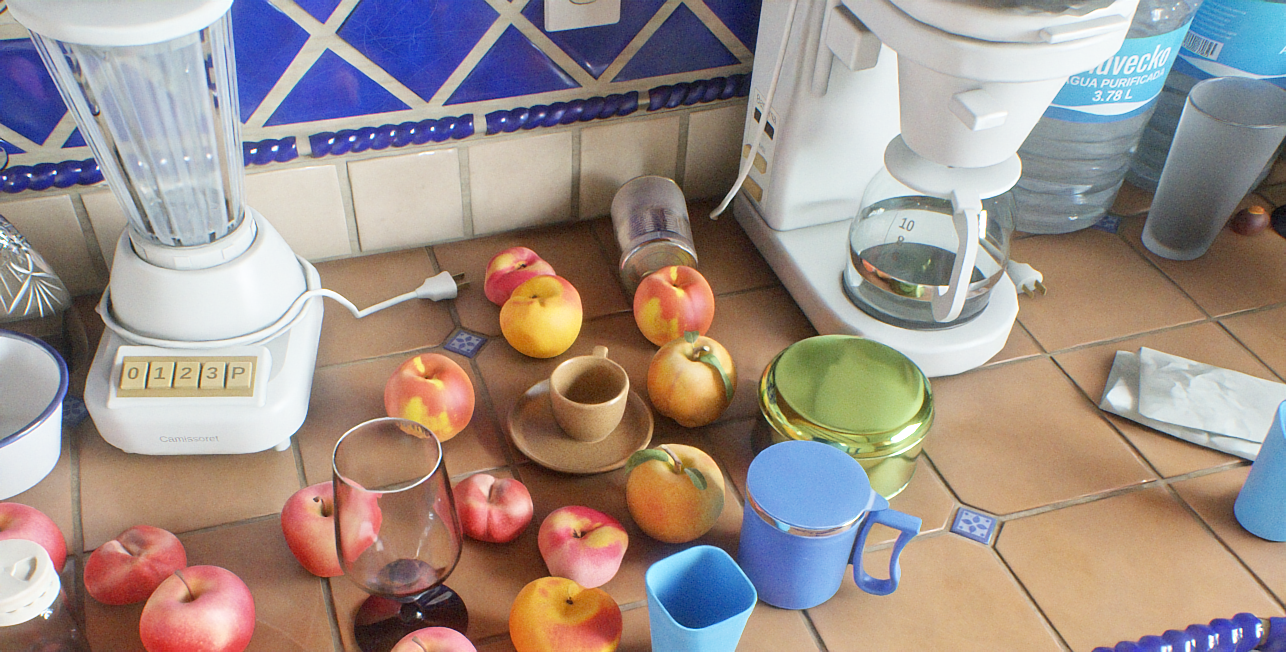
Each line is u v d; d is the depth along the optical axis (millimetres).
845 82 1059
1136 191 1287
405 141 1103
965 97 887
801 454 864
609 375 999
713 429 1028
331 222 1148
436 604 879
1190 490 990
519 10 1060
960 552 938
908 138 978
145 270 950
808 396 946
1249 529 955
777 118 1093
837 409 936
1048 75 867
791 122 1076
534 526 949
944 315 997
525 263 1128
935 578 919
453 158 1138
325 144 1083
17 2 804
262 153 1071
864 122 1097
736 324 1127
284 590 895
